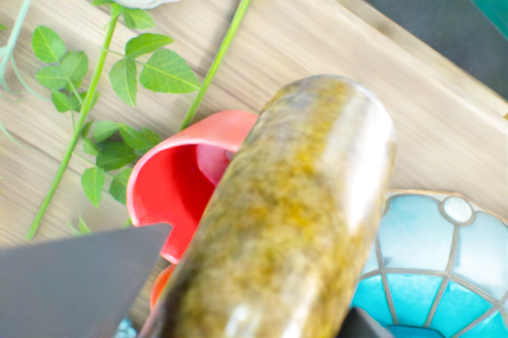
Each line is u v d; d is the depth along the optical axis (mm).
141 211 326
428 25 1119
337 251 61
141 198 324
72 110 384
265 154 70
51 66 363
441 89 331
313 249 59
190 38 351
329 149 71
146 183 325
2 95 386
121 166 398
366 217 68
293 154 69
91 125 392
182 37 352
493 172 352
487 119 335
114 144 393
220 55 343
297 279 57
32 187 455
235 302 54
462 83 1004
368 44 327
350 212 66
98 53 373
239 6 329
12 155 441
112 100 391
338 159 71
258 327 54
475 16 1089
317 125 75
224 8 336
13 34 363
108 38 335
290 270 57
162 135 397
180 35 352
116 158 403
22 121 420
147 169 315
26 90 404
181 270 61
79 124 385
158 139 386
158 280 420
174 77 299
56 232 477
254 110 368
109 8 354
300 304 56
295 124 75
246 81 358
